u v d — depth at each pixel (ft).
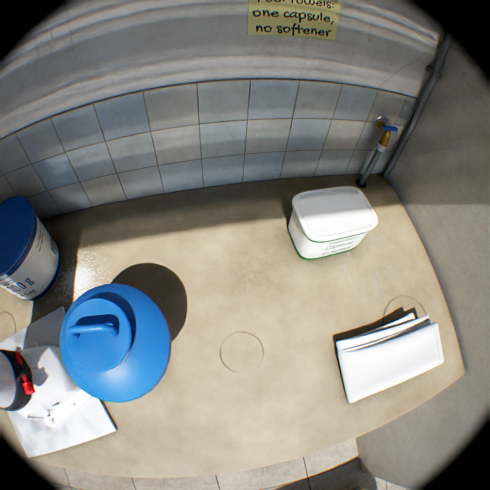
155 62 1.265
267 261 1.979
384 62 1.410
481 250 1.451
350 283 1.917
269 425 1.422
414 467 1.923
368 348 1.541
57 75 1.095
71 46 0.970
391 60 1.387
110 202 2.175
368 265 1.996
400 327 1.605
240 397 1.511
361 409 1.459
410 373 1.408
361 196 1.889
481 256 1.456
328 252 1.927
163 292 1.827
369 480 3.114
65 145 1.542
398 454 2.335
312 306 1.824
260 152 2.064
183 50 1.239
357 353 1.543
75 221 2.081
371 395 1.505
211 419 1.430
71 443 1.189
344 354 1.568
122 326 1.059
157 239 2.028
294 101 1.677
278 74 1.497
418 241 2.138
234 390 1.532
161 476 1.193
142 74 1.312
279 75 1.504
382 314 1.800
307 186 2.355
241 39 1.239
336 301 1.845
